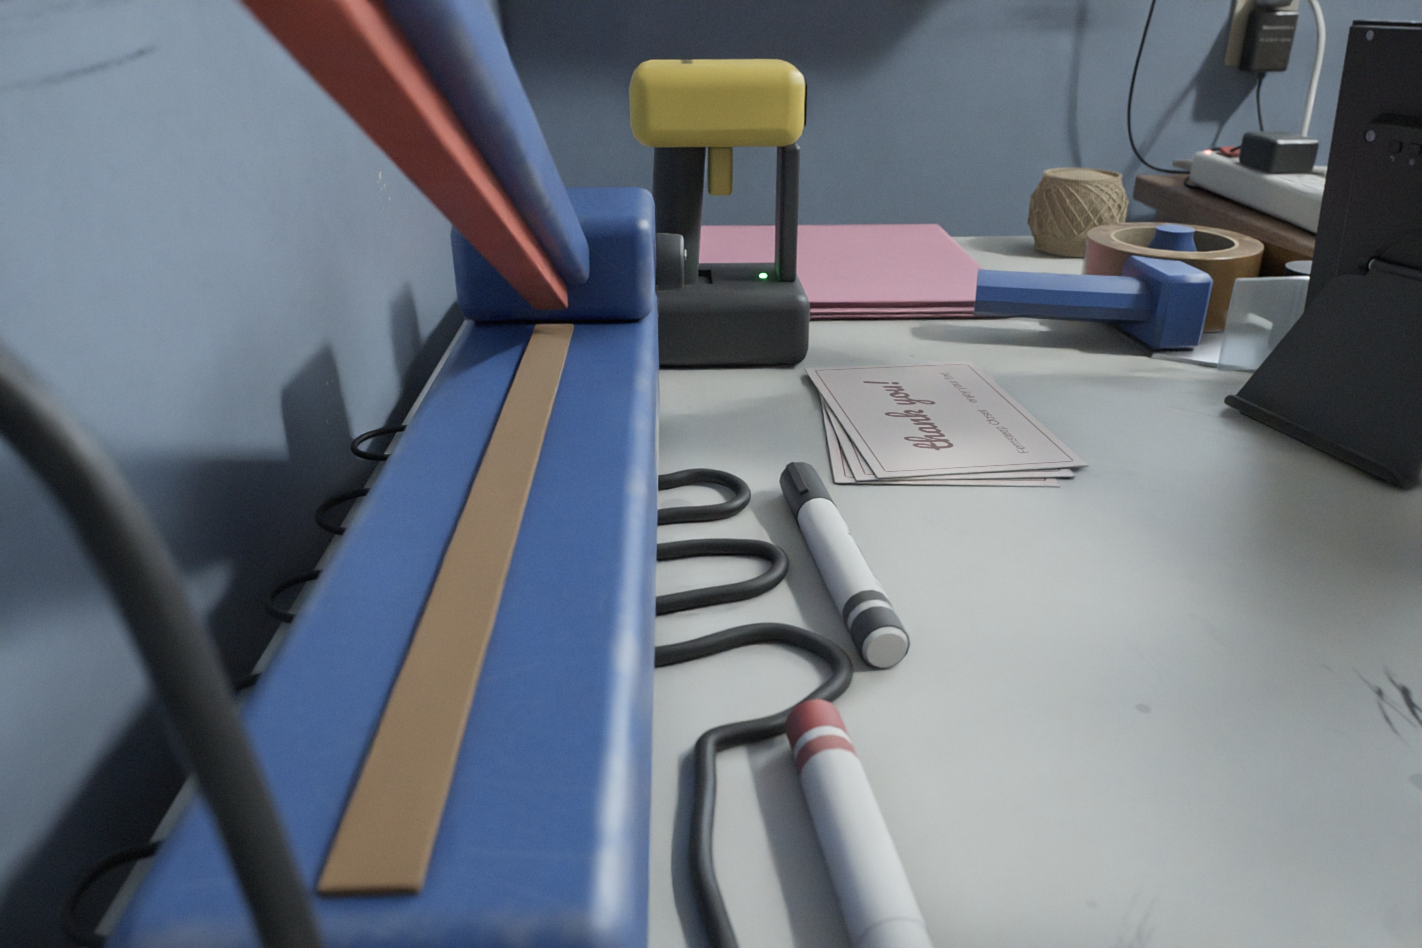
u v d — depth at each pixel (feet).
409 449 1.085
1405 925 0.842
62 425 0.327
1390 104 1.653
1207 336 2.209
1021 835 0.931
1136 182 3.922
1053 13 3.791
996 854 0.911
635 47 3.781
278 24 0.482
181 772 1.214
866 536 1.435
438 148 0.677
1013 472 1.605
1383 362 1.630
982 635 1.217
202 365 1.288
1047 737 1.052
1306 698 1.108
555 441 1.103
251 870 0.371
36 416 0.322
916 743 1.044
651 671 0.984
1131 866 0.898
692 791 0.983
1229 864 0.900
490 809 0.613
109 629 1.067
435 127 0.642
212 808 0.362
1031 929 0.839
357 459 1.904
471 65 0.633
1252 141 3.286
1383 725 1.068
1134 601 1.283
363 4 0.494
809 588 1.312
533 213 0.999
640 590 0.857
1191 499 1.535
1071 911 0.855
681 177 1.986
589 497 0.984
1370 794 0.977
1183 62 3.881
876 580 1.239
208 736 0.352
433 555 0.885
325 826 0.601
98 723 1.043
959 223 4.099
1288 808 0.961
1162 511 1.501
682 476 1.568
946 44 3.820
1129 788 0.985
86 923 1.016
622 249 1.431
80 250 1.028
